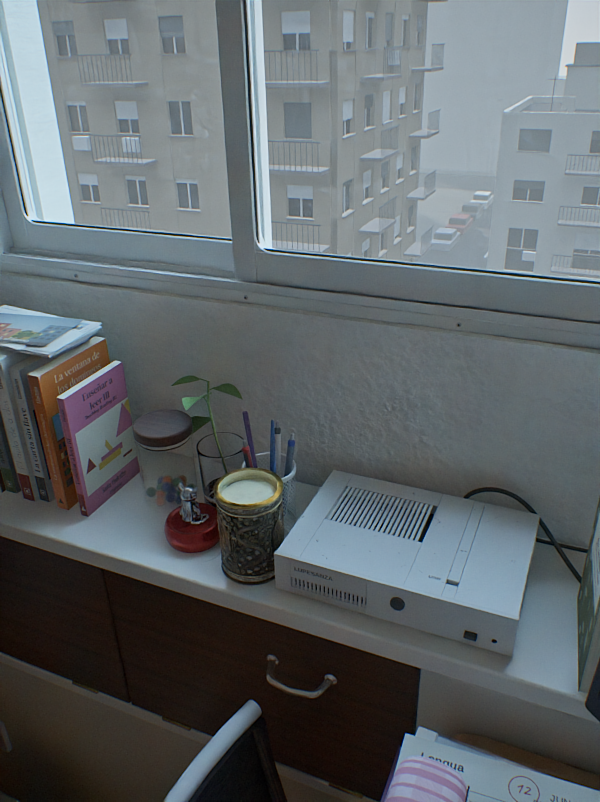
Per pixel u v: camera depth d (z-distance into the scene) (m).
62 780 1.329
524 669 0.728
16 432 0.962
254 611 0.838
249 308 0.949
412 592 0.754
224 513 0.813
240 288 0.955
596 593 0.676
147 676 1.020
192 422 0.992
